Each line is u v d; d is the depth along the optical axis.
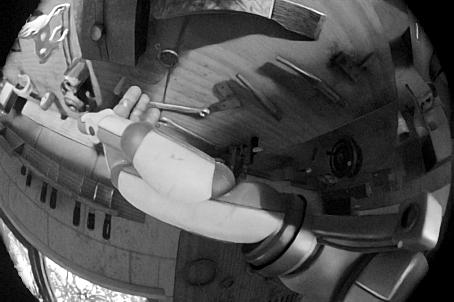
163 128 0.371
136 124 0.063
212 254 0.506
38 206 0.166
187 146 0.070
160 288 0.361
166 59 0.166
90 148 0.397
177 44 0.145
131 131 0.060
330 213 0.971
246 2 0.076
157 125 0.359
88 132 0.062
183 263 0.438
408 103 0.460
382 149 0.245
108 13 0.054
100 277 0.238
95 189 0.338
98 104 0.270
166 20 0.107
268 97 0.218
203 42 0.140
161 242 0.447
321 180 0.526
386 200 0.751
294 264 0.052
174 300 0.347
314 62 0.133
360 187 0.740
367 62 0.086
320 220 0.057
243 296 0.485
